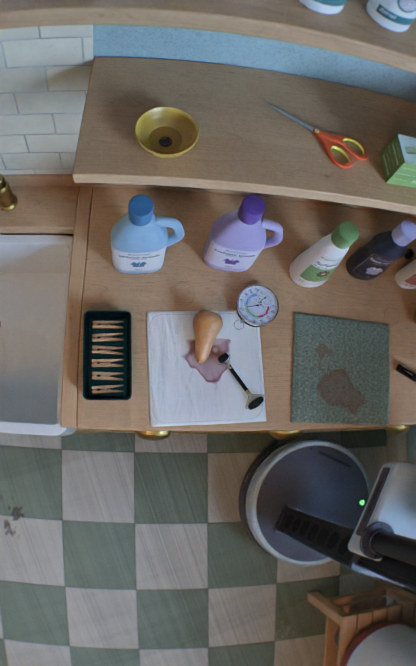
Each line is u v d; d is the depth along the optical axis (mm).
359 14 445
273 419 1110
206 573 1822
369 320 1212
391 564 919
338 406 1138
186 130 707
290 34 428
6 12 371
